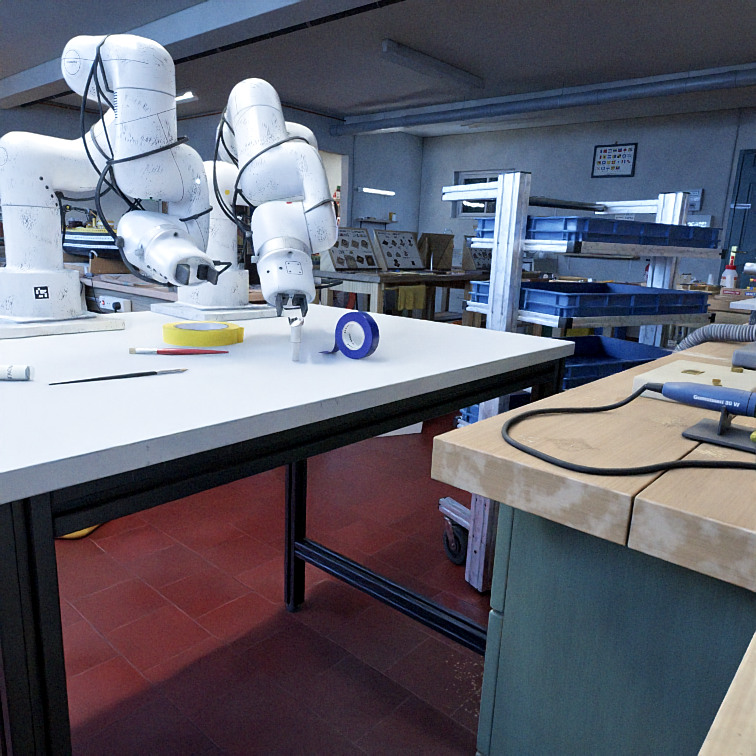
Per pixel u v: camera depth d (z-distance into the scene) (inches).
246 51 185.86
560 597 23.12
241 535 83.53
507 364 36.32
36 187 36.45
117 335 37.64
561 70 190.75
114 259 126.79
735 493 16.39
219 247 47.00
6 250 37.35
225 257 47.39
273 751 48.73
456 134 309.17
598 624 22.24
